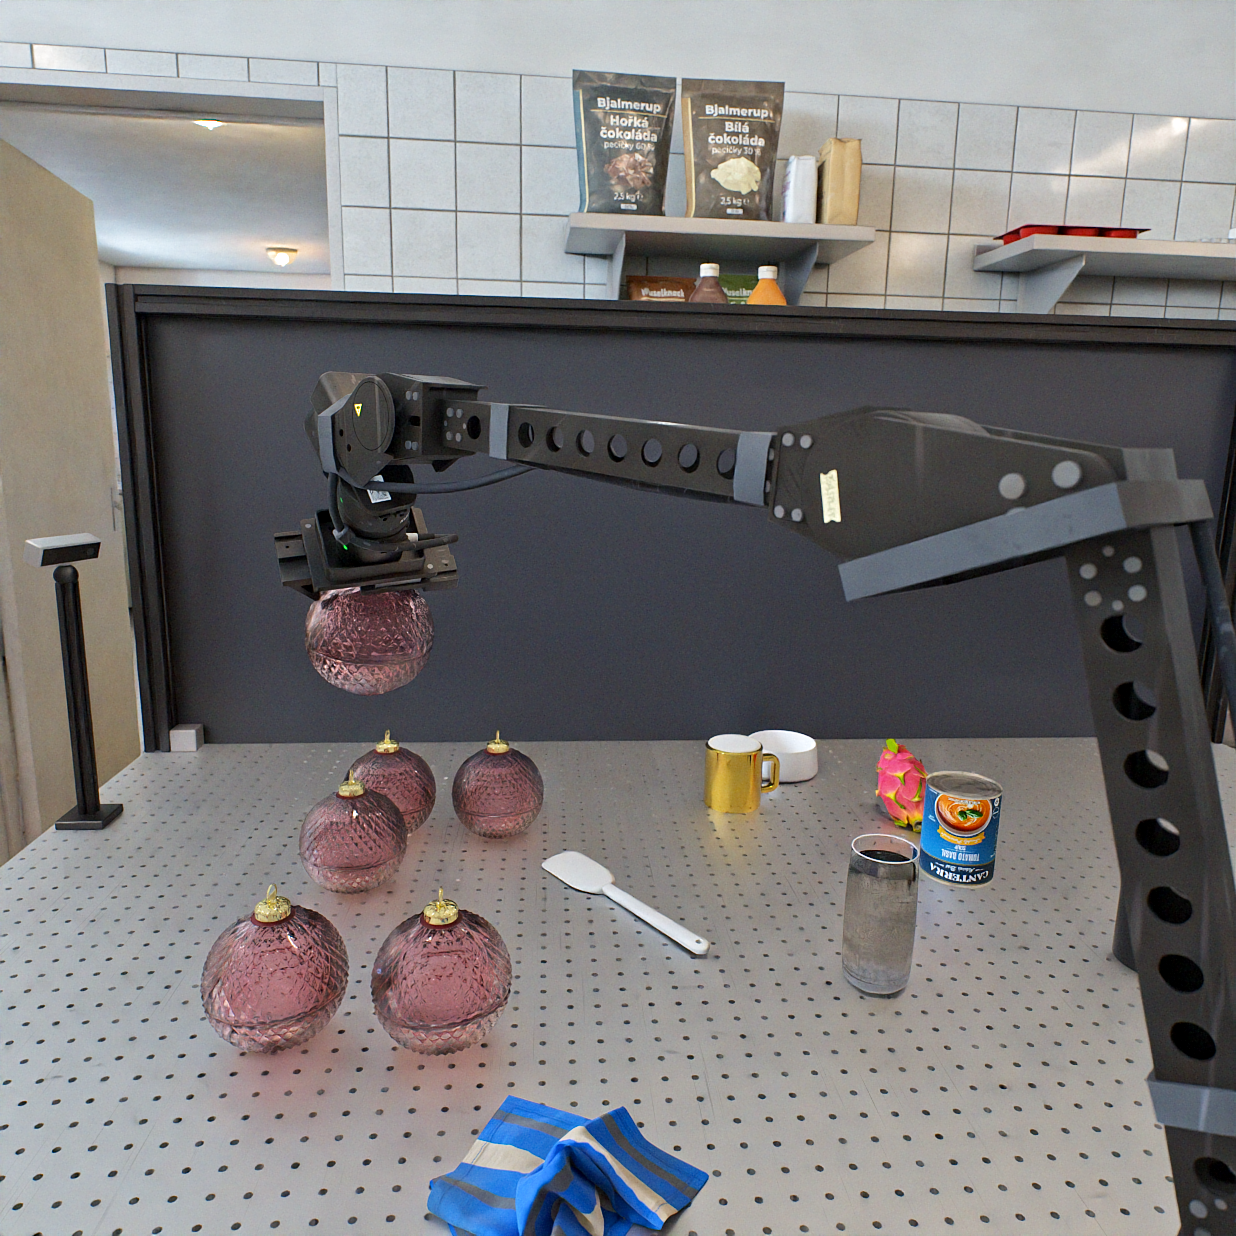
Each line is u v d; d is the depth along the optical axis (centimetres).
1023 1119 72.0
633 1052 78.8
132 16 200.2
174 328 139.1
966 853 108.0
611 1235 60.7
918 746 158.2
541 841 118.7
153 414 140.9
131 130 398.2
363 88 207.3
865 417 39.4
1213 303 238.6
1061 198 229.1
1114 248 204.8
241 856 112.9
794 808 130.9
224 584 147.1
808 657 157.6
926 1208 63.5
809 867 113.1
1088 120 226.1
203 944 93.7
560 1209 60.5
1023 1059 79.0
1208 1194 36.3
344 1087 73.9
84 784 120.4
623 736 157.6
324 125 220.1
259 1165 66.1
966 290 231.0
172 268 755.3
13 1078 74.1
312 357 141.5
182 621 147.7
